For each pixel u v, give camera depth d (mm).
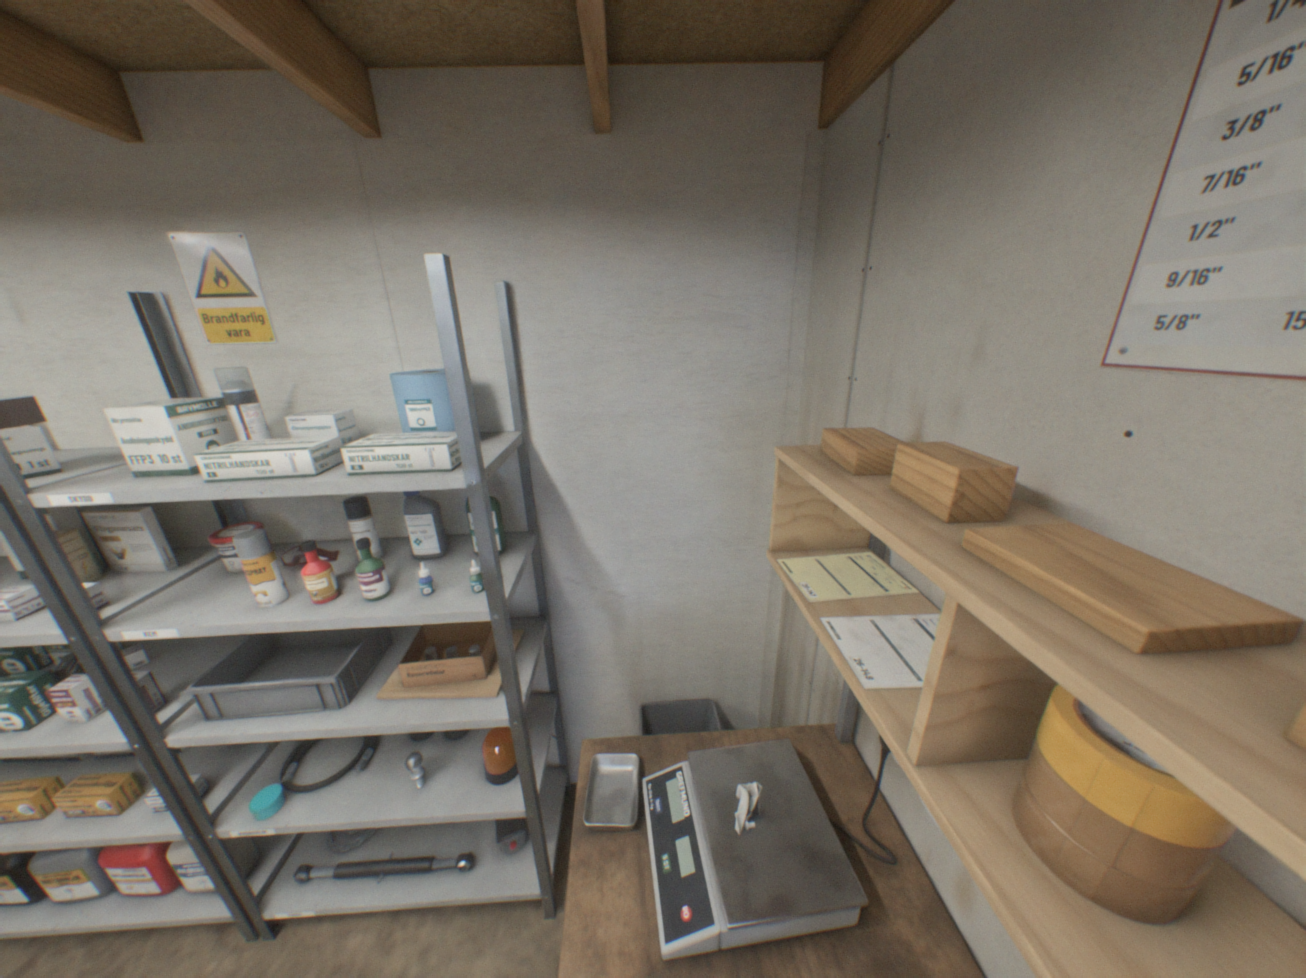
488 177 1119
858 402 1016
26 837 1246
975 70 648
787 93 1086
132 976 1351
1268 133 359
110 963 1381
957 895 763
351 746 1493
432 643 1405
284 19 774
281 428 1313
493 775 1337
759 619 1633
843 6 886
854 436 723
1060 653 298
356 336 1234
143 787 1377
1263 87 361
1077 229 514
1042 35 545
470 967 1346
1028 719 445
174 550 1393
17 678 1181
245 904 1356
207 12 656
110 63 985
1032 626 325
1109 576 348
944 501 496
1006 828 402
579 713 1752
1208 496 408
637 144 1109
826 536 903
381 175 1107
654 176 1134
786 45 1002
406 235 1155
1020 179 584
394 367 1268
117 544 1236
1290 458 356
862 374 993
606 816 940
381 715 1171
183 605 1094
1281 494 362
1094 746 330
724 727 1814
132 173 1083
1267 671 277
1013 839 393
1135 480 466
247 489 905
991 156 627
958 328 703
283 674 1322
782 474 851
